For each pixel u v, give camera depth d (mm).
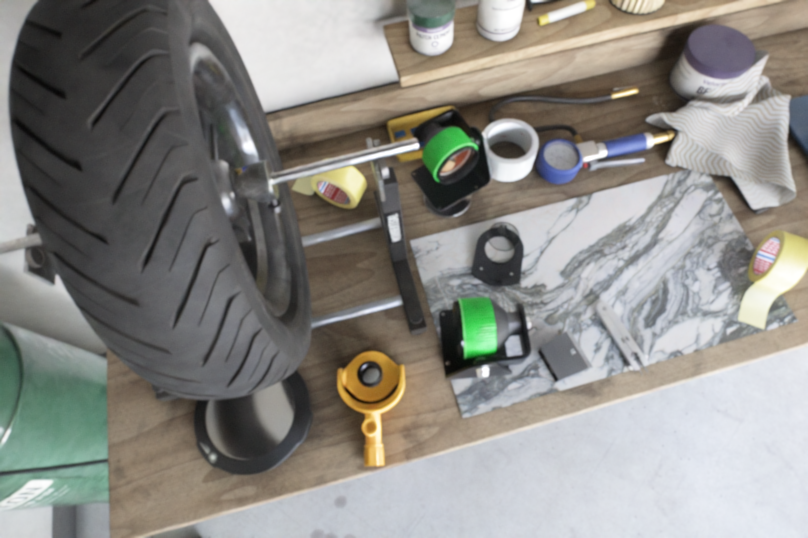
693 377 699
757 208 792
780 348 709
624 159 852
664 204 811
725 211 801
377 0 692
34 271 493
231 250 340
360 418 695
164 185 303
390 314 755
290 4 662
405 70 663
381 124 897
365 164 869
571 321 737
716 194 815
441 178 728
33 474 872
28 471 758
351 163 507
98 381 1034
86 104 292
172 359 352
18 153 300
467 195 767
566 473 1455
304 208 838
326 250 804
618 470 1452
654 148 858
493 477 1459
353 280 780
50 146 296
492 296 759
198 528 1433
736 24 900
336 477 664
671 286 753
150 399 717
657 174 837
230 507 654
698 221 796
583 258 778
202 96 517
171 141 306
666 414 1510
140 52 308
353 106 836
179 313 334
